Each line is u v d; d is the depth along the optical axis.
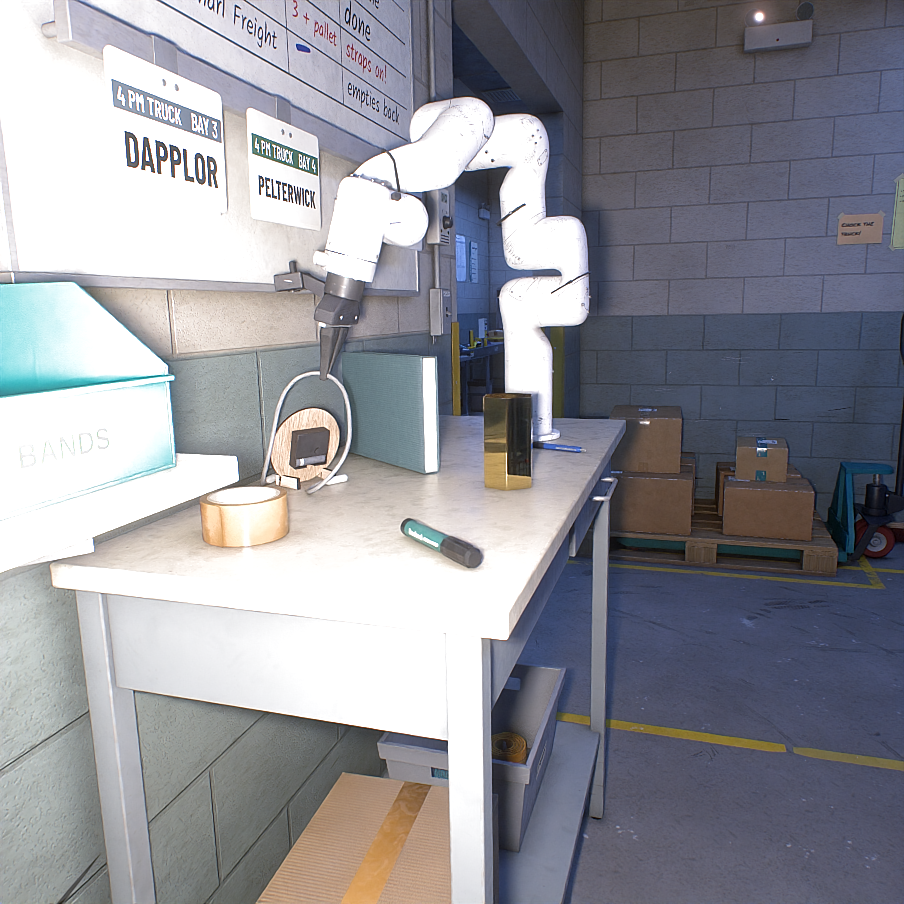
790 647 2.781
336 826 1.179
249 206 1.110
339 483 1.136
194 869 1.076
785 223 4.041
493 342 10.005
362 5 1.447
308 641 0.745
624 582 3.468
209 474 0.535
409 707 0.723
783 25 3.815
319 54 1.293
